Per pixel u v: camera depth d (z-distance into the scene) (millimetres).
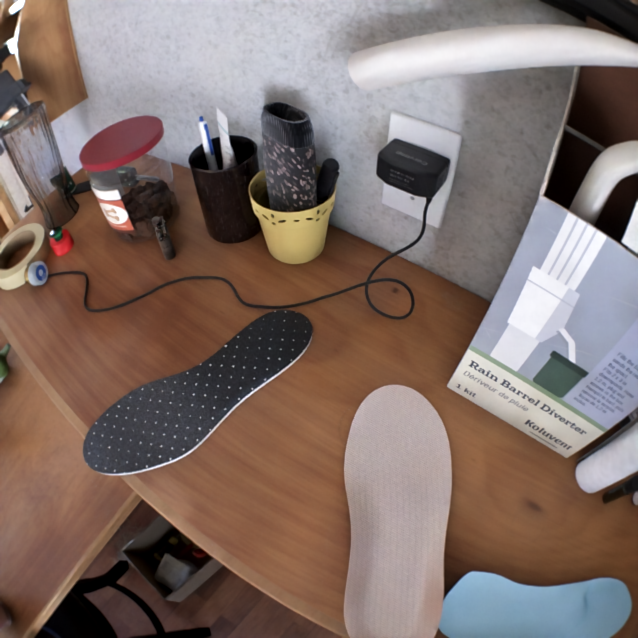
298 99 388
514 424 352
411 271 464
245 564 294
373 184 423
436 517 305
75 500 414
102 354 408
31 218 554
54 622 487
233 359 400
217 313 435
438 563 277
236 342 410
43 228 535
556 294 228
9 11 366
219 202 435
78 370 396
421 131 334
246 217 464
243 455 350
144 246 496
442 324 423
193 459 347
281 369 393
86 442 347
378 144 379
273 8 306
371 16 270
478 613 252
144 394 378
